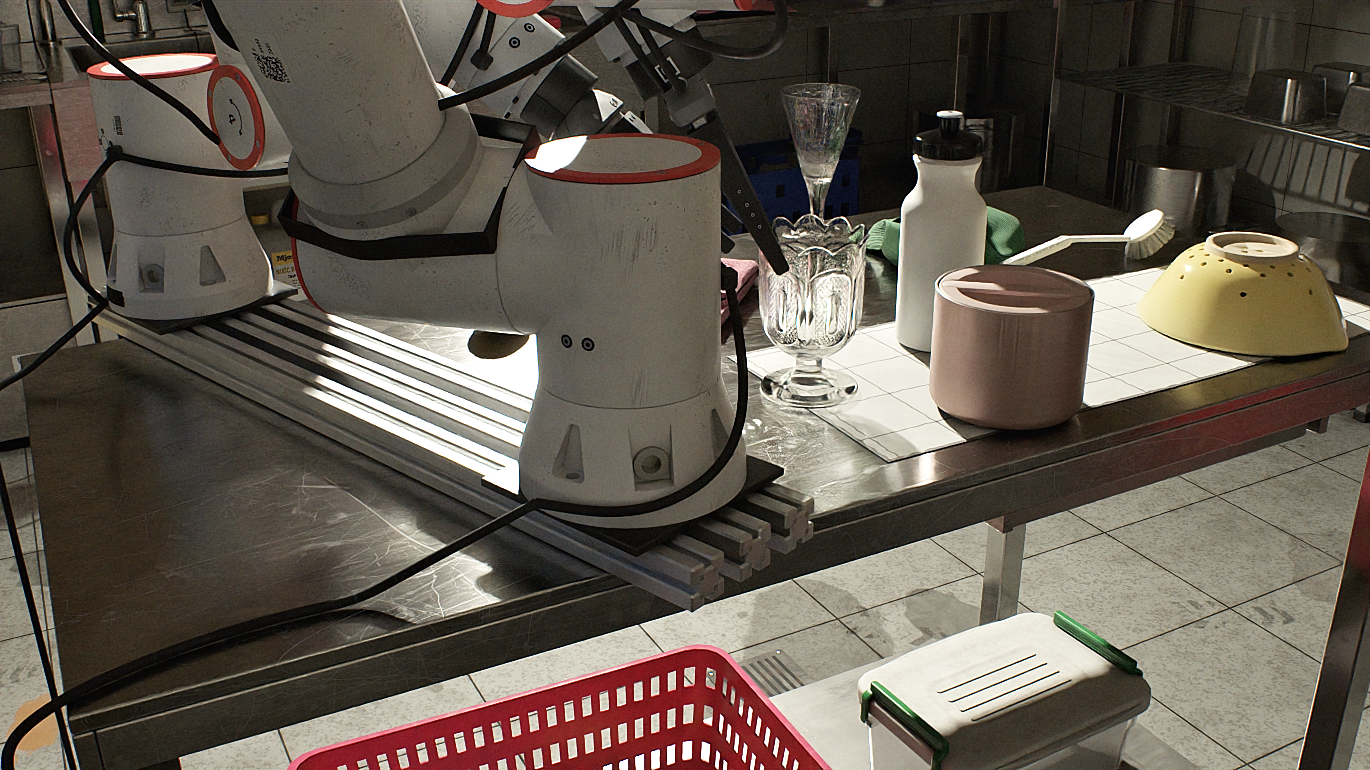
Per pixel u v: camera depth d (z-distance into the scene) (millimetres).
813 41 4115
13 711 1990
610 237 743
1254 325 1128
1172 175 3396
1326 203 3434
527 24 977
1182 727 1917
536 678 2063
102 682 711
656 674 1495
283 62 676
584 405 790
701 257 771
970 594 2265
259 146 962
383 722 1964
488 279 777
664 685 1503
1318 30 3351
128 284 1154
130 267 1152
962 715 1467
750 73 4051
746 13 3237
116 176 1130
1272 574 2302
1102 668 1543
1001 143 3919
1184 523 2479
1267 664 2055
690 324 779
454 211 776
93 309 1152
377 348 1097
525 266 767
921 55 4322
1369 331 1181
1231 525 2468
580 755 1475
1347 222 3162
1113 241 1373
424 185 752
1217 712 1947
